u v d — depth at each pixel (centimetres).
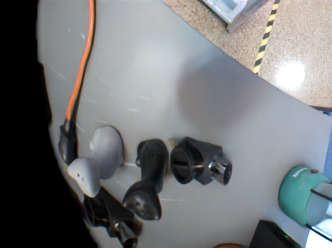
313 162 32.8
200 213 14.1
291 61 142.5
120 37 11.8
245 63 110.1
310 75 157.2
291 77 139.0
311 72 159.0
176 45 18.3
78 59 5.6
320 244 46.8
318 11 186.8
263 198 22.2
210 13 96.9
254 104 25.9
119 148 8.0
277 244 15.3
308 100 148.9
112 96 9.6
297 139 30.9
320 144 35.6
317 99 158.4
